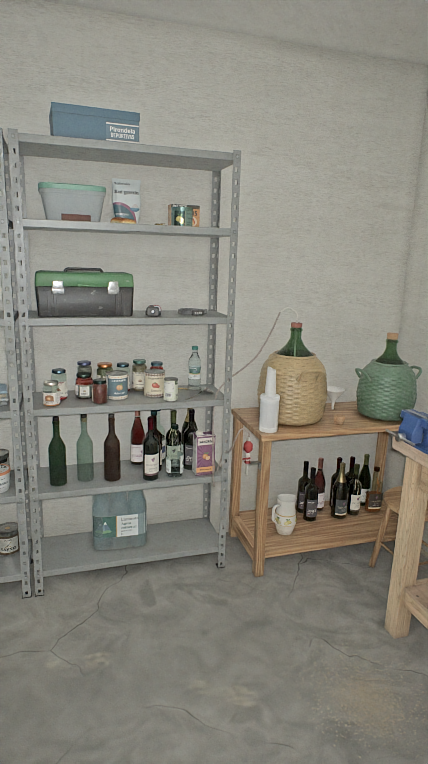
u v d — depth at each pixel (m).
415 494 1.918
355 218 2.616
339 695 1.793
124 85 2.162
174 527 2.644
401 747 1.607
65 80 2.094
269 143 2.398
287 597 2.305
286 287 2.595
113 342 2.406
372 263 2.706
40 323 1.997
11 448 2.385
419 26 2.125
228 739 1.616
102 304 2.101
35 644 1.983
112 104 2.165
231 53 2.255
